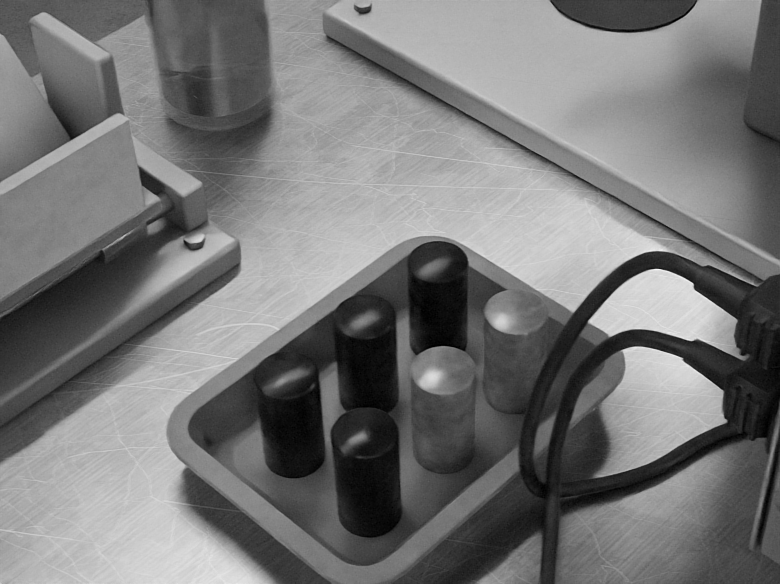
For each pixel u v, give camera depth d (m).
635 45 0.983
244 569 0.733
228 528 0.750
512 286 0.819
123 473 0.776
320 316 0.808
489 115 0.952
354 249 0.887
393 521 0.738
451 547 0.739
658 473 0.762
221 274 0.872
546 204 0.909
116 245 0.841
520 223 0.898
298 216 0.908
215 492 0.766
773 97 0.890
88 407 0.808
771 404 0.572
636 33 0.992
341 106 0.980
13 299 0.799
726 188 0.884
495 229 0.895
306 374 0.732
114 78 0.815
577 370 0.667
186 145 0.957
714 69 0.963
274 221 0.906
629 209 0.904
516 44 0.988
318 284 0.868
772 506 0.561
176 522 0.754
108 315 0.830
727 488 0.759
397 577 0.695
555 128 0.927
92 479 0.774
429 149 0.948
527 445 0.701
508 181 0.925
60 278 0.827
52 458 0.784
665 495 0.757
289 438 0.743
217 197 0.922
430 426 0.741
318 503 0.754
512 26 1.002
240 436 0.784
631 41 0.986
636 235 0.888
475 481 0.729
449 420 0.736
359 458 0.698
